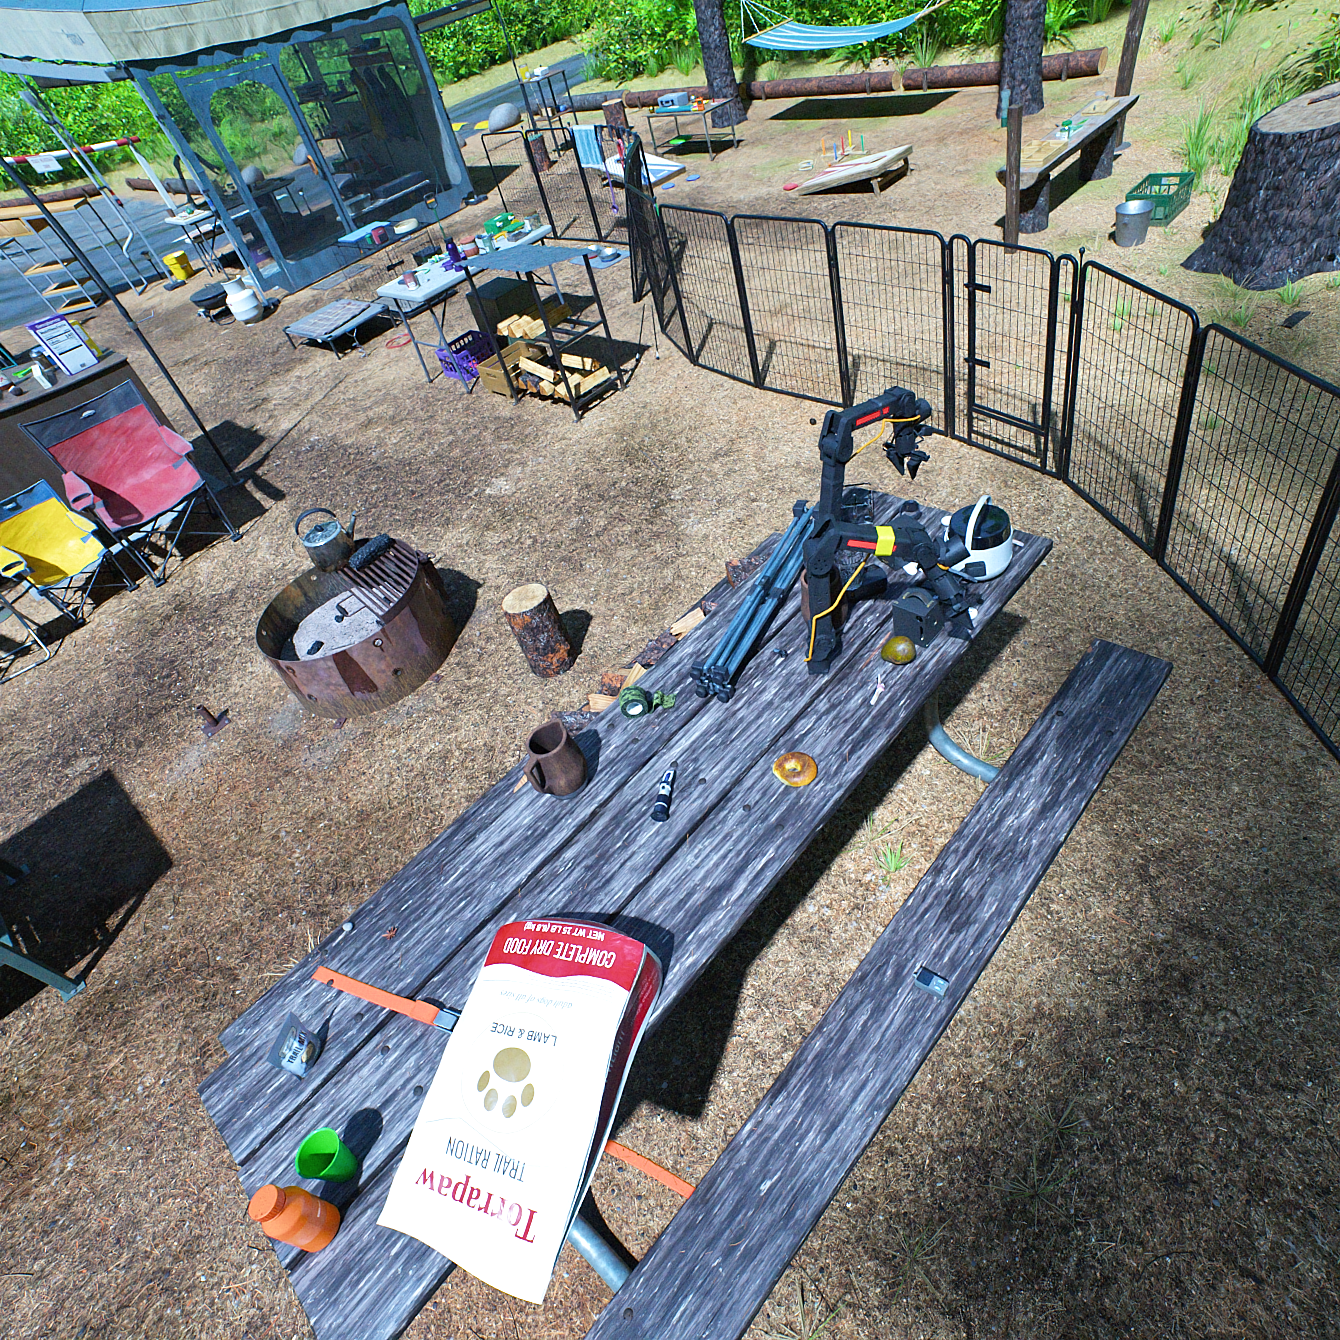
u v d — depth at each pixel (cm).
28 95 945.2
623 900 185.2
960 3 944.2
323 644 386.6
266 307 887.3
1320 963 214.0
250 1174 159.1
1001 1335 176.8
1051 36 883.6
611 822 200.9
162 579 498.2
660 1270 160.4
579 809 206.0
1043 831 209.5
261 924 298.9
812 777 195.4
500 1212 142.3
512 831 205.6
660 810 195.8
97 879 333.0
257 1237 223.4
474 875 198.7
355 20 863.7
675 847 193.0
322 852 317.3
